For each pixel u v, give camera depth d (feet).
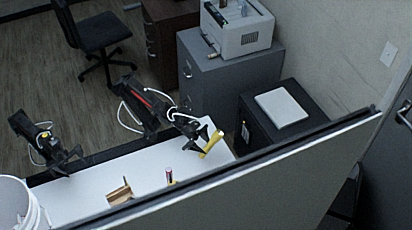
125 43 11.607
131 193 5.241
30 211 3.918
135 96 5.198
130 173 5.604
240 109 7.562
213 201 2.220
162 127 9.240
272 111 7.009
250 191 2.365
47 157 5.117
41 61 10.970
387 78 5.382
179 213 2.131
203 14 7.719
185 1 8.803
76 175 5.546
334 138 2.379
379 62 5.439
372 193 6.560
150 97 5.165
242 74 7.791
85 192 5.348
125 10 12.972
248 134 7.513
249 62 7.610
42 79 10.402
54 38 11.798
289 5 7.248
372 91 5.790
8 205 4.594
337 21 6.058
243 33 7.087
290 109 7.055
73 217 5.060
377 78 5.589
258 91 7.480
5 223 4.721
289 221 3.284
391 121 5.581
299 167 2.454
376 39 5.344
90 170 5.618
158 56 9.137
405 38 4.805
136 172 5.619
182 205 2.073
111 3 13.315
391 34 5.027
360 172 5.725
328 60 6.644
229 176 2.125
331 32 6.304
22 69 10.709
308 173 2.616
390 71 5.278
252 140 7.529
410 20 4.619
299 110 7.042
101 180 5.501
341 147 2.556
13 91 10.045
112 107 9.677
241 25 6.938
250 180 2.242
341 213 5.042
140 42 11.649
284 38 7.835
